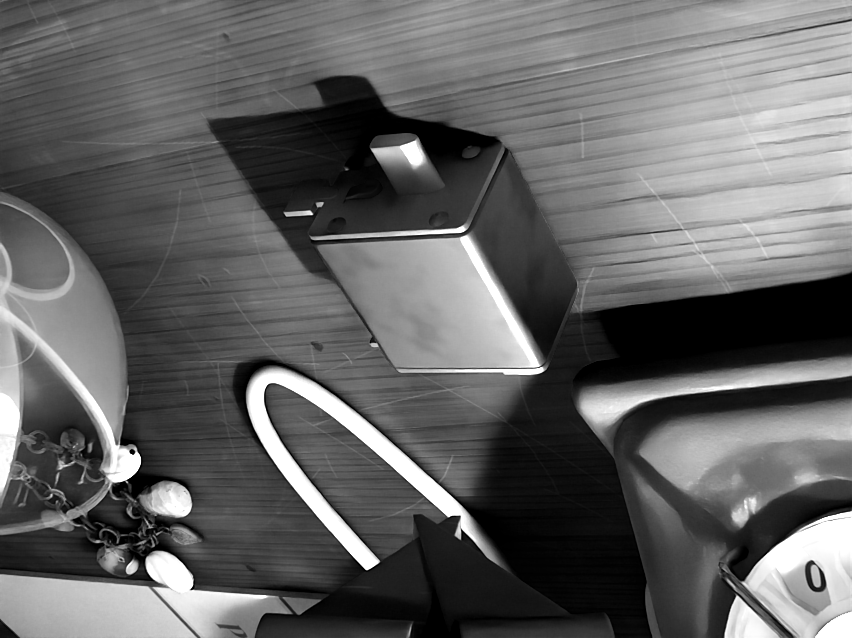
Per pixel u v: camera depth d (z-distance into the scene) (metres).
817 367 0.383
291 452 0.540
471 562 0.253
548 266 0.407
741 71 0.348
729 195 0.378
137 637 0.705
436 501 0.520
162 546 0.631
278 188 0.436
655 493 0.417
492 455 0.498
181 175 0.447
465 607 0.233
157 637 0.696
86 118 0.442
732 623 0.408
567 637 0.207
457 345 0.410
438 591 0.240
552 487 0.500
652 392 0.411
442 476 0.518
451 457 0.508
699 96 0.358
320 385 0.502
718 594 0.409
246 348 0.501
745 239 0.388
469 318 0.399
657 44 0.351
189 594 0.649
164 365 0.526
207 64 0.408
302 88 0.402
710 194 0.380
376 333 0.418
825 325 0.400
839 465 0.382
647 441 0.414
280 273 0.465
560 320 0.412
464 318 0.400
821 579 0.386
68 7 0.409
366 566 0.571
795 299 0.397
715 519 0.406
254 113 0.416
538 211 0.403
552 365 0.453
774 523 0.396
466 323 0.401
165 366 0.527
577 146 0.384
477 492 0.518
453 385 0.477
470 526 0.526
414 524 0.275
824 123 0.351
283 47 0.393
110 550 0.635
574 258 0.415
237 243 0.461
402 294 0.402
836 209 0.369
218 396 0.529
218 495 0.582
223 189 0.445
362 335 0.474
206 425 0.546
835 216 0.371
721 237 0.390
